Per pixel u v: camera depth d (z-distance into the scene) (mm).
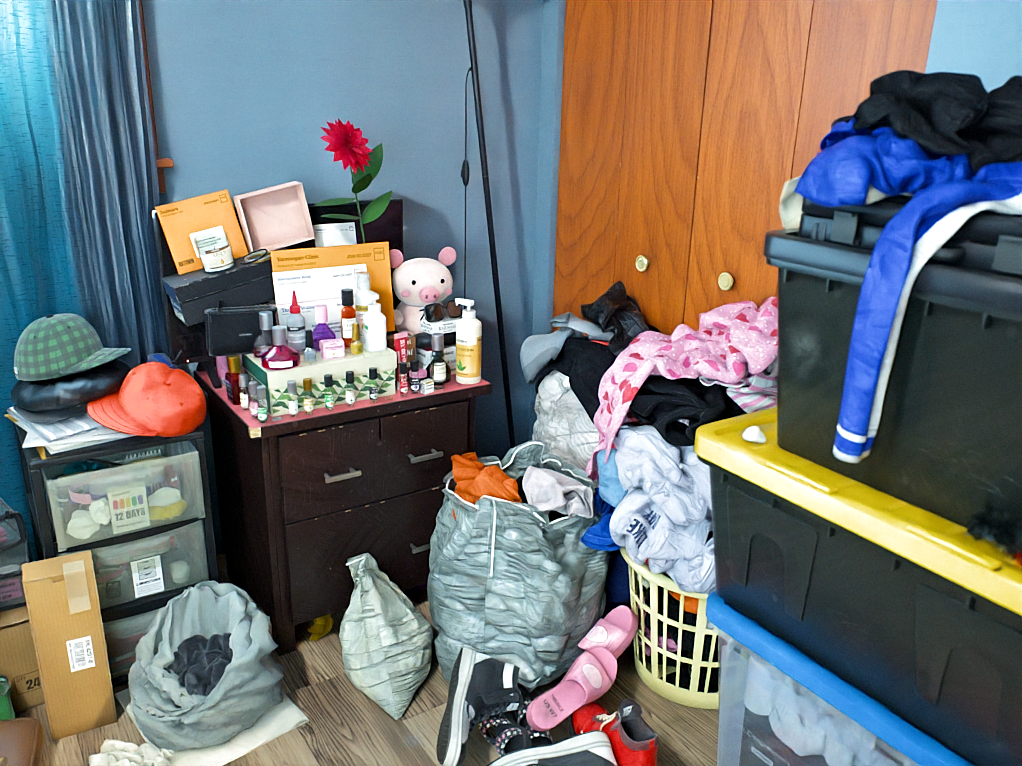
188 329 2109
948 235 1203
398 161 2533
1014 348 1161
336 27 2322
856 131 1398
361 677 1975
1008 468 1208
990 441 1221
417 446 2148
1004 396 1188
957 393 1244
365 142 2090
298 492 2001
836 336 1394
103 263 2084
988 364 1196
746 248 2169
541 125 2756
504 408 3022
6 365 1978
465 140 2445
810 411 1476
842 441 1313
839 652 1448
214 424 2276
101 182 2042
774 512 1485
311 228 2159
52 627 1768
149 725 1783
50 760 1789
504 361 2727
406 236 2618
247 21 2194
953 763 1281
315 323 2116
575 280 2775
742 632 1588
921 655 1301
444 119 2575
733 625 1605
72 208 2025
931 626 1271
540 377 2430
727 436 1606
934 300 1218
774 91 2022
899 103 1309
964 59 1630
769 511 1494
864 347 1270
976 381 1216
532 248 2890
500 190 2755
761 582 1567
